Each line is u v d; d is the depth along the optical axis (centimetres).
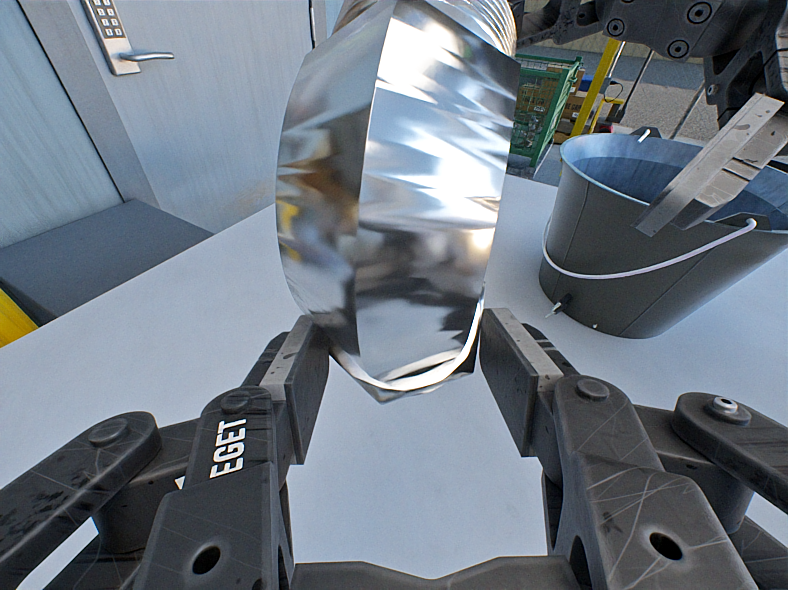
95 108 93.8
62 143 91.3
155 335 49.5
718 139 8.8
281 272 61.9
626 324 51.8
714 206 8.8
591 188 43.8
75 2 84.4
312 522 33.4
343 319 6.2
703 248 36.7
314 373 8.9
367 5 6.1
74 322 50.5
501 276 64.8
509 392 8.2
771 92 9.1
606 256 46.4
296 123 6.0
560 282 55.9
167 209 122.7
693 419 5.4
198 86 116.7
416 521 34.0
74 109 91.0
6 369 44.1
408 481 36.7
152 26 99.6
